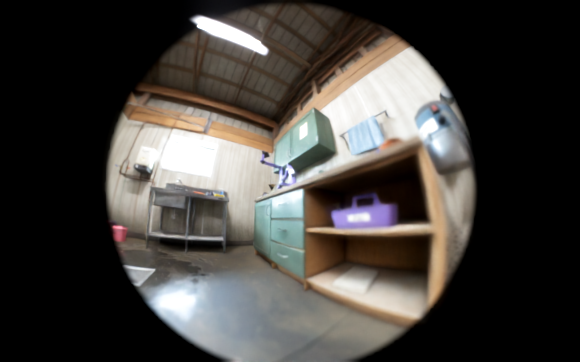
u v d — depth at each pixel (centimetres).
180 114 193.7
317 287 72.7
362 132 105.8
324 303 58.1
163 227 147.2
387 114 89.5
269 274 104.7
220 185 227.6
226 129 257.6
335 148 145.9
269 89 286.2
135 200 122.7
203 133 218.6
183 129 196.4
